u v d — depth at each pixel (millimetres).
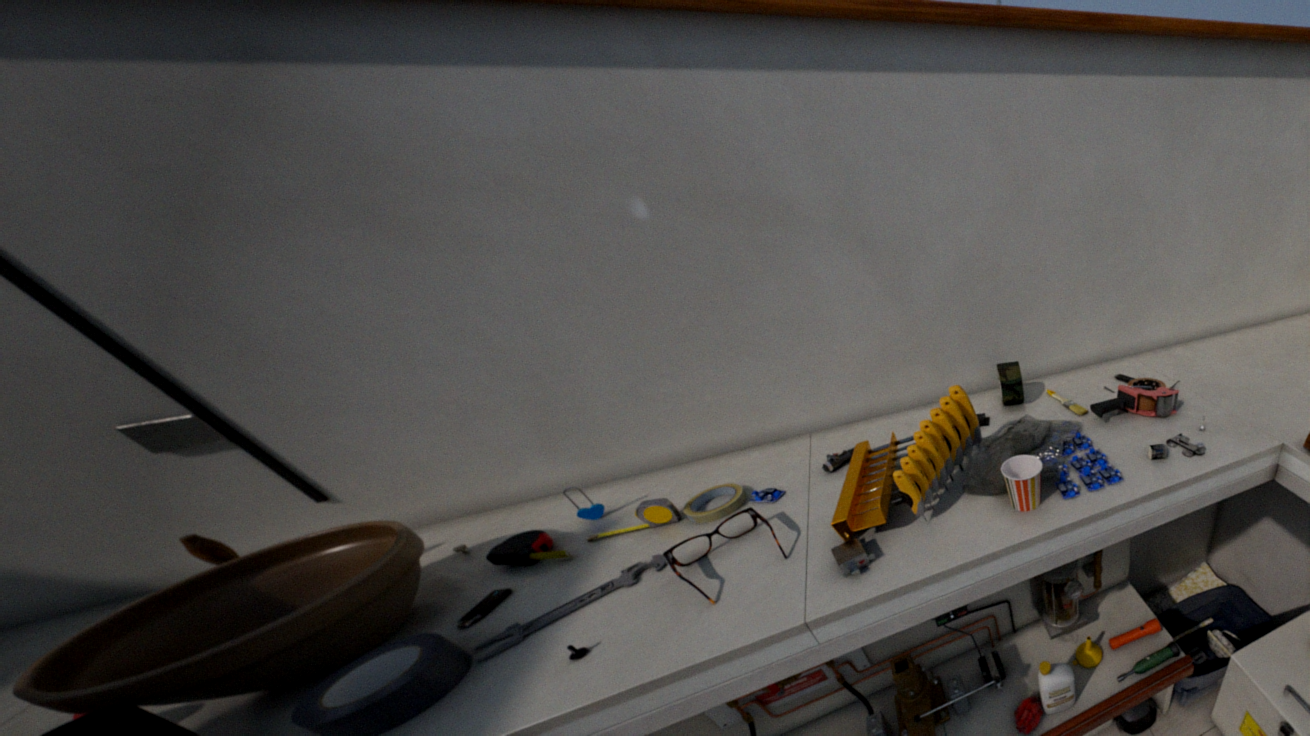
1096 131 1045
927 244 1010
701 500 880
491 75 644
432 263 709
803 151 836
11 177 534
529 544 765
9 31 494
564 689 568
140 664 548
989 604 1418
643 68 702
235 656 509
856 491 801
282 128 594
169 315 629
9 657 657
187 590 598
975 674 1426
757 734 1258
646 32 686
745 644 610
